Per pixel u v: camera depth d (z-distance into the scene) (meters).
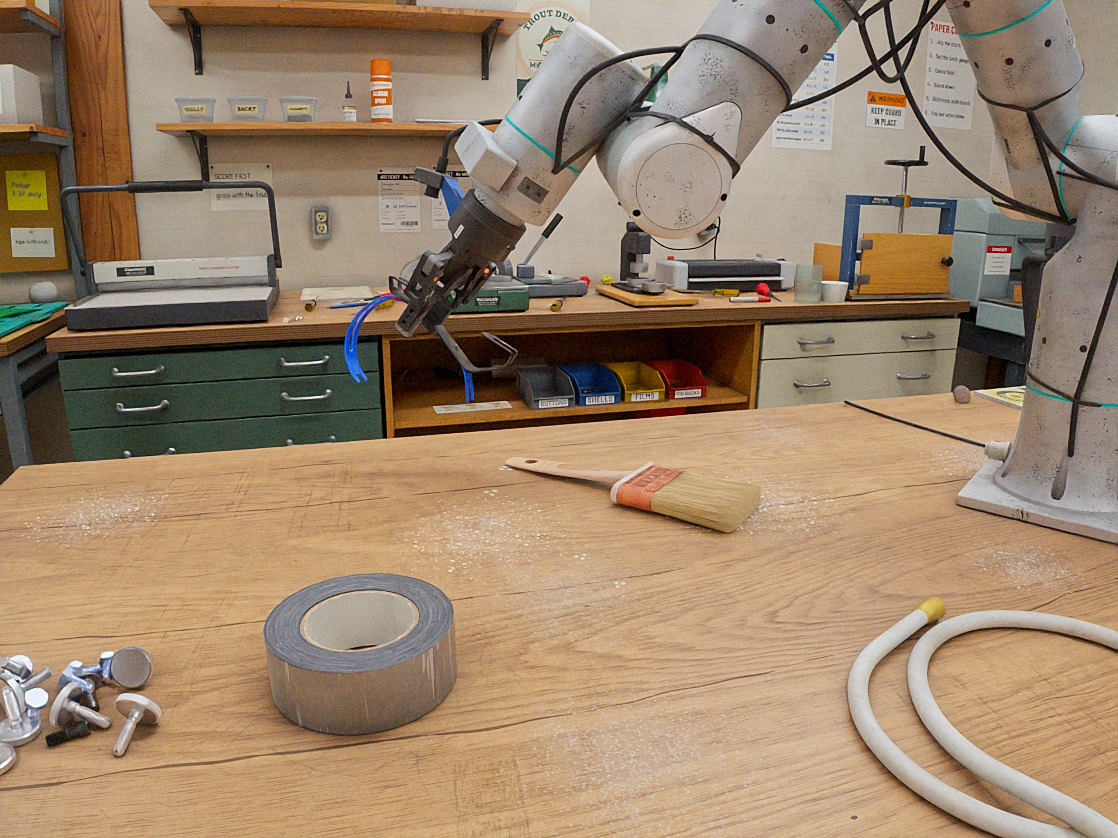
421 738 0.476
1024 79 0.714
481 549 0.740
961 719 0.488
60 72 2.078
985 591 0.655
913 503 0.853
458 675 0.543
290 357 1.892
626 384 2.434
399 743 0.471
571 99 0.692
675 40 2.679
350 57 2.389
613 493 0.838
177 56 2.239
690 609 0.634
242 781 0.431
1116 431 0.767
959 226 2.614
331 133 2.357
